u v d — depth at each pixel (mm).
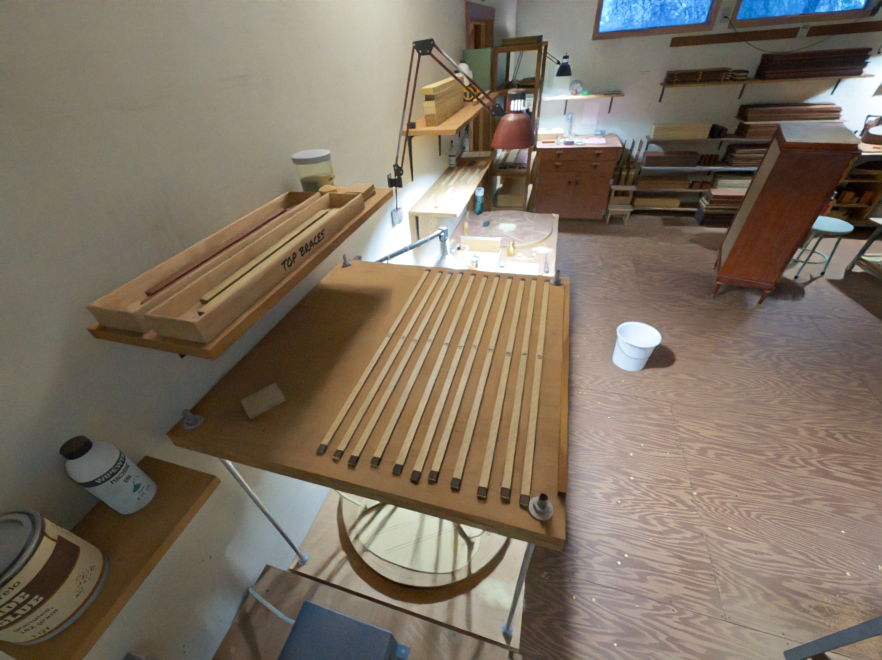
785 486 1886
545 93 4379
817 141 2330
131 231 566
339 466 578
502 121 1328
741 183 4167
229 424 662
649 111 4205
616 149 4000
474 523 516
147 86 560
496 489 530
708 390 2408
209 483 583
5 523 426
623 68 4034
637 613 1524
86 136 496
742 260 2897
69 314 505
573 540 1760
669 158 4228
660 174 4564
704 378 2491
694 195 4602
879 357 2524
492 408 647
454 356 753
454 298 932
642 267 3684
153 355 626
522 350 752
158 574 692
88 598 458
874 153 3466
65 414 516
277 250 661
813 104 3684
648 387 2465
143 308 494
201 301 538
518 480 539
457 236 2443
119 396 582
